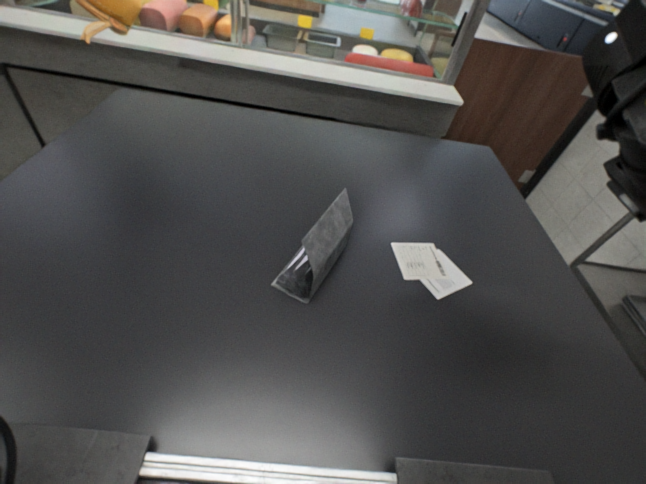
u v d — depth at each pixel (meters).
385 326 0.504
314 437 0.384
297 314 0.497
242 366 0.430
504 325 0.538
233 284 0.518
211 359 0.430
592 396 0.472
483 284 0.597
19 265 0.487
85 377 0.393
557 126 1.867
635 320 1.019
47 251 0.511
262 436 0.377
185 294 0.493
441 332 0.511
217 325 0.465
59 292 0.466
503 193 0.832
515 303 0.576
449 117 1.146
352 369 0.448
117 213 0.590
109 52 1.063
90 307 0.457
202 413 0.384
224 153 0.776
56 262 0.500
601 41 0.257
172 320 0.461
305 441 0.379
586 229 1.725
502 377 0.472
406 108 1.133
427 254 0.630
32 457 0.314
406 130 1.222
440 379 0.457
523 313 0.562
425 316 0.528
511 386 0.464
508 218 0.757
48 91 1.195
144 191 0.642
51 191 0.605
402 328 0.506
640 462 0.417
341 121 1.213
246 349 0.447
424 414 0.420
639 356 0.945
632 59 0.229
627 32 0.238
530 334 0.533
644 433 0.444
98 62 1.088
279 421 0.390
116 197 0.619
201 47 1.089
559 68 1.650
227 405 0.394
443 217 0.723
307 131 0.914
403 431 0.402
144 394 0.390
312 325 0.487
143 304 0.472
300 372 0.435
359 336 0.486
